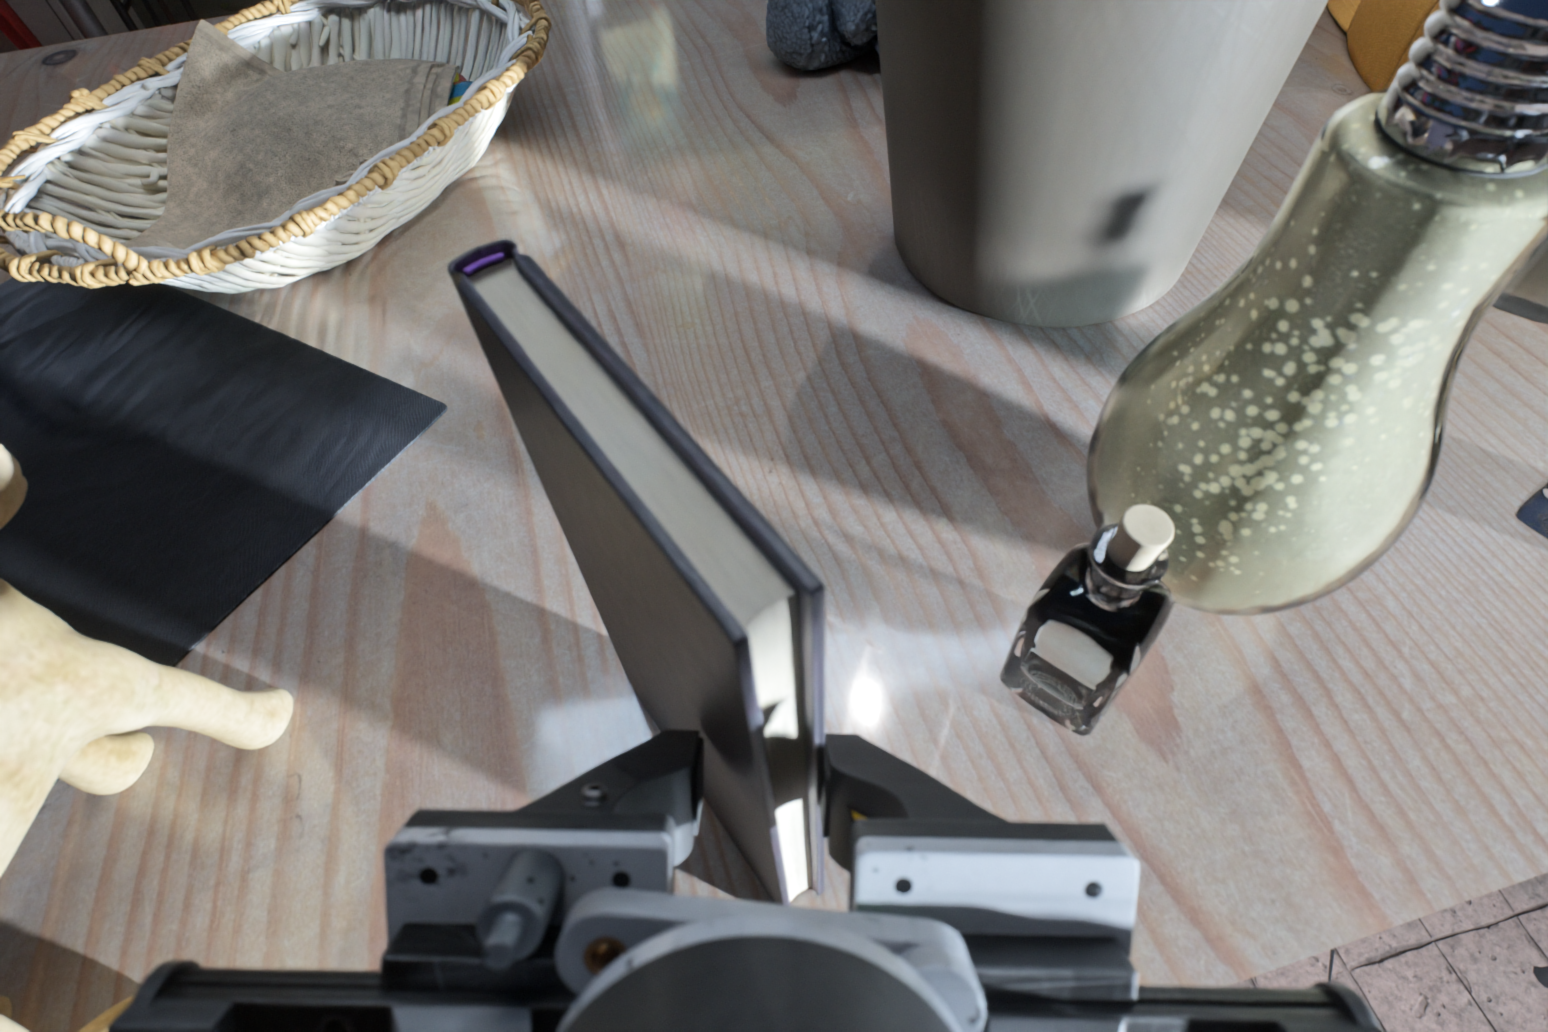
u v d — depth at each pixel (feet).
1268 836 0.935
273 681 1.112
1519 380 1.323
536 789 1.007
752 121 1.909
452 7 1.951
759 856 0.782
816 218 1.673
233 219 1.665
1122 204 1.222
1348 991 0.399
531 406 0.538
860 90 1.969
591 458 0.452
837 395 1.376
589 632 1.133
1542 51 0.574
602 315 1.527
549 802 0.517
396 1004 0.382
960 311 1.485
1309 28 1.133
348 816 0.999
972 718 1.034
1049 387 1.363
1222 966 0.862
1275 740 0.999
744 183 1.760
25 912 0.952
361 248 1.611
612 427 0.480
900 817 0.536
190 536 1.260
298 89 1.735
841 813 0.584
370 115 1.703
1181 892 0.905
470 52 1.952
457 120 1.541
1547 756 0.973
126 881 0.967
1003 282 1.378
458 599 1.175
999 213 1.266
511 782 1.014
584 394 0.497
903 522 1.216
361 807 1.005
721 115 1.932
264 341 1.523
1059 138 1.133
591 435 0.477
